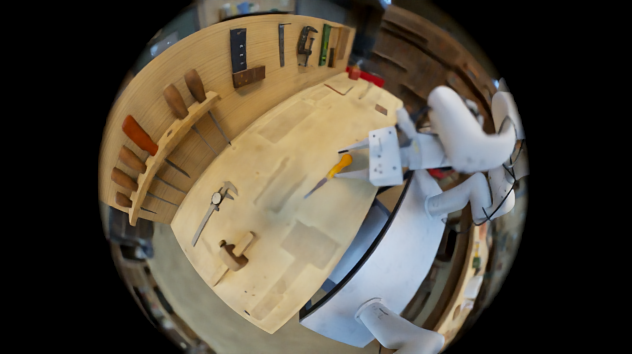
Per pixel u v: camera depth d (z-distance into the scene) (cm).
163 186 16.7
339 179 32.6
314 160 34.2
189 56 6.6
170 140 11.9
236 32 9.8
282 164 32.9
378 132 24.7
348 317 23.2
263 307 18.0
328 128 39.5
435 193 43.8
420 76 101.1
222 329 41.5
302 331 61.1
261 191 29.6
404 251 33.1
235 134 34.9
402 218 38.0
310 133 37.9
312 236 26.7
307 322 22.0
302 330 61.9
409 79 119.9
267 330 14.5
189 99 14.2
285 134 37.1
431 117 12.4
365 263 31.6
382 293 26.8
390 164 20.8
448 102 7.6
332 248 25.9
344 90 52.6
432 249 32.9
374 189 32.4
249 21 9.1
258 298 19.0
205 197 27.1
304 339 55.2
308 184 31.4
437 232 36.0
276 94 38.6
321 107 44.1
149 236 55.6
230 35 9.5
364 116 44.7
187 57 6.4
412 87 127.5
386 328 11.4
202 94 14.3
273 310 18.0
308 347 48.5
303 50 28.7
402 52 83.4
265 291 20.2
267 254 24.0
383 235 36.1
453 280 25.7
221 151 33.1
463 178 60.2
